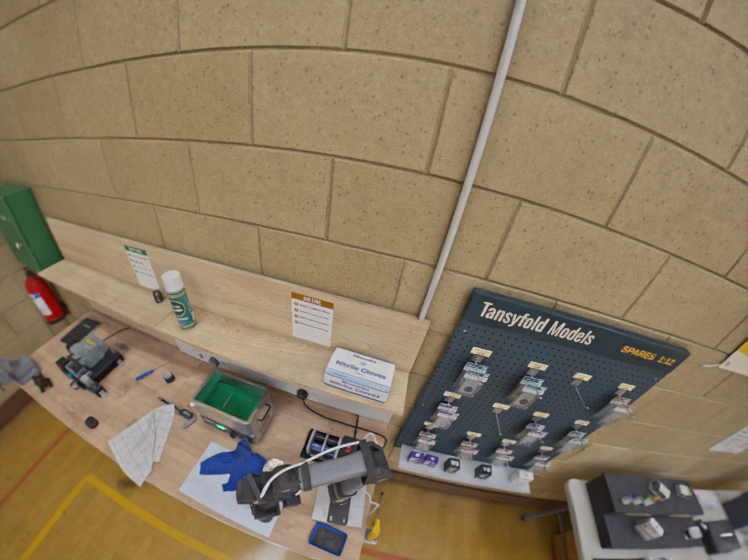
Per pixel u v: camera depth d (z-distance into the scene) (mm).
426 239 641
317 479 556
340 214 655
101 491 1187
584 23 316
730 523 736
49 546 854
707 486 1065
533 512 1508
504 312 672
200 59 486
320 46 441
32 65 528
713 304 510
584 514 932
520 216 551
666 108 341
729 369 588
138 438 863
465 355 801
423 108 475
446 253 628
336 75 470
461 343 776
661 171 405
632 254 519
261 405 921
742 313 490
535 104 418
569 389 786
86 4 413
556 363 735
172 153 648
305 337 935
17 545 780
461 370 844
